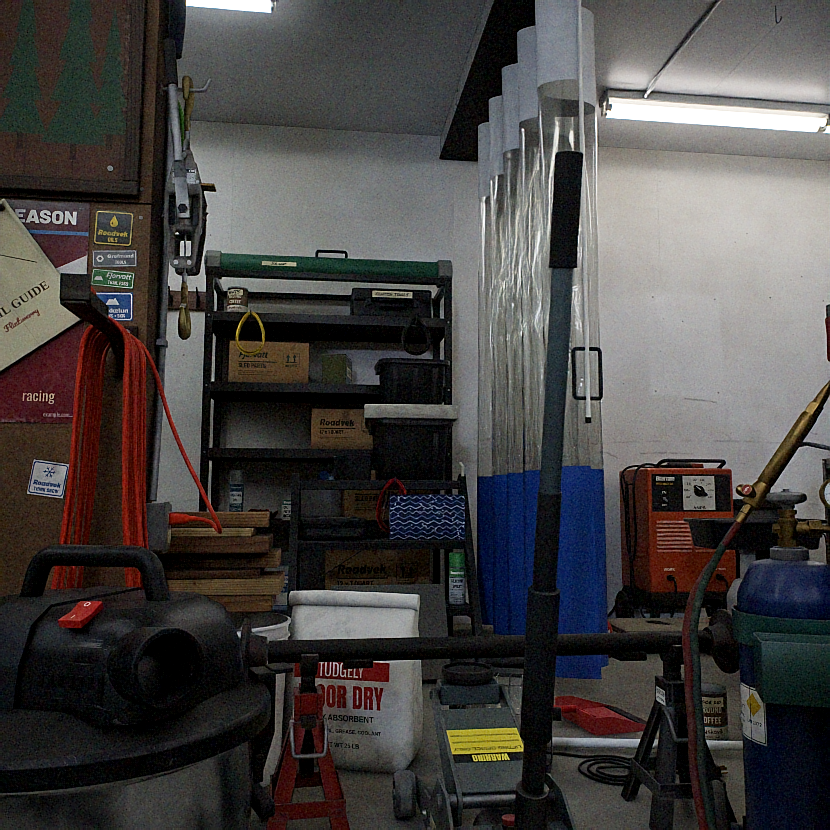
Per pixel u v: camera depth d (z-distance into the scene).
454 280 4.216
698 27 3.275
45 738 0.702
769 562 1.248
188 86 1.670
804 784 1.155
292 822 1.545
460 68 3.621
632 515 3.955
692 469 3.820
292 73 3.666
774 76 3.686
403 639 1.555
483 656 1.566
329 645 1.525
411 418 3.277
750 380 4.386
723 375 4.367
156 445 1.637
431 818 1.371
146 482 1.612
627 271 4.357
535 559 1.037
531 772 1.070
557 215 0.967
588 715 2.158
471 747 1.380
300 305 4.089
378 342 4.106
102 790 0.695
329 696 1.847
